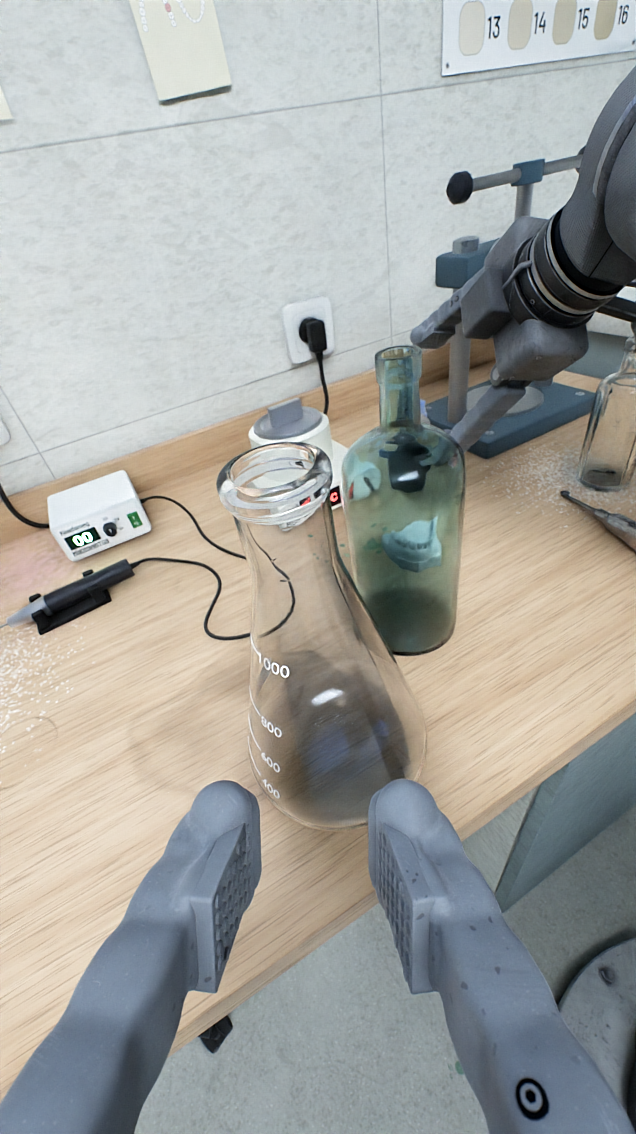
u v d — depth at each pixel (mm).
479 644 384
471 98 646
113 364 609
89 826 319
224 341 661
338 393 772
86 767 354
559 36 654
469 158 689
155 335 615
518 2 607
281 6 503
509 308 303
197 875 109
